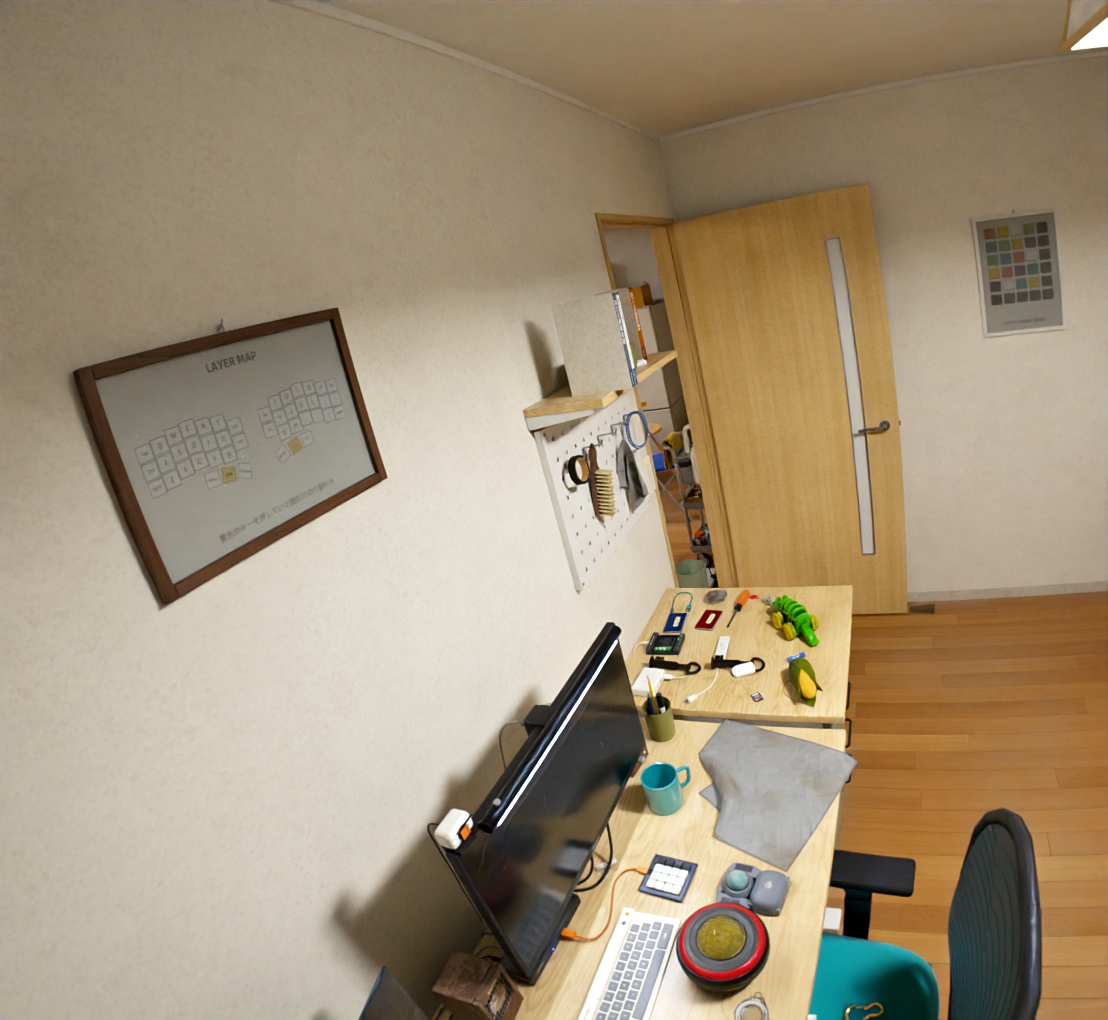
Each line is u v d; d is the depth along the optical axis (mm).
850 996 870
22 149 450
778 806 1106
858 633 2660
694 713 1440
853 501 2611
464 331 1164
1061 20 1376
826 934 1021
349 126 898
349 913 740
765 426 2656
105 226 544
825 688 1387
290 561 762
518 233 1375
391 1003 597
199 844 568
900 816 1670
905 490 2610
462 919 954
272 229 763
